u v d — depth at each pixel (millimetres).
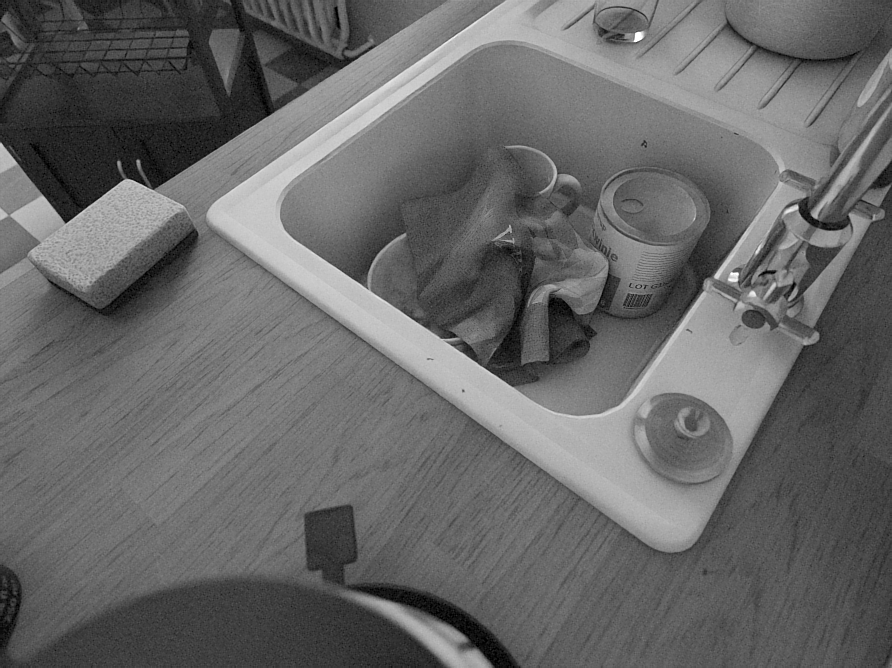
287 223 490
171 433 362
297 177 491
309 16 1813
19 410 372
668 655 293
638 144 594
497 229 517
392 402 373
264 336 402
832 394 375
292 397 376
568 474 342
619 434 357
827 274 425
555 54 592
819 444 356
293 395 377
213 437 360
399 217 635
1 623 292
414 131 582
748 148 524
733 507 334
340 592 111
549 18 641
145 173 1408
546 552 321
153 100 1316
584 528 328
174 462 351
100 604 308
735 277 415
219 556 321
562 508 335
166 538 326
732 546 322
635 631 299
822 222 340
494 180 535
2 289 427
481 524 330
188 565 318
